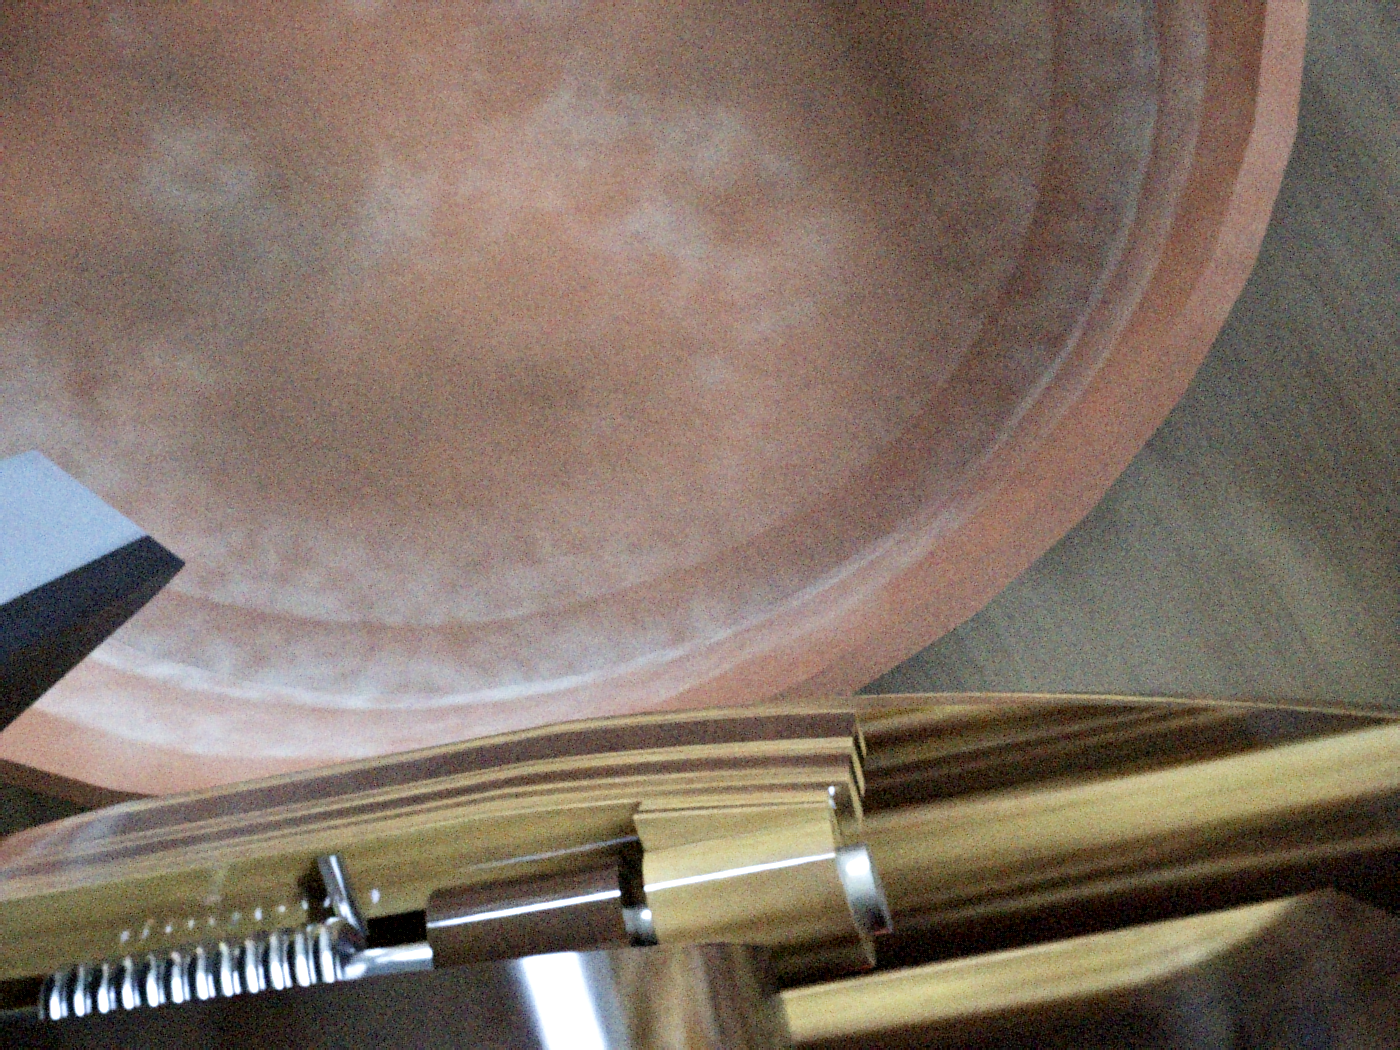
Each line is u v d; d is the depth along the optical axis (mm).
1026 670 143
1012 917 92
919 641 124
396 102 153
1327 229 140
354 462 151
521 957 69
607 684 140
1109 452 121
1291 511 139
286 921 76
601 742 89
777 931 68
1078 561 142
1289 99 121
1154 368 121
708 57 147
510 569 148
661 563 145
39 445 159
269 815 85
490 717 140
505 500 148
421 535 150
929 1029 66
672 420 145
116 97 159
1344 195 140
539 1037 51
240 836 81
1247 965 65
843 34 144
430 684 148
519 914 70
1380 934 66
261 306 154
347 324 153
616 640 145
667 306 146
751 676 127
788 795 73
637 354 146
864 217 143
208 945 73
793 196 144
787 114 145
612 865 71
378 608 150
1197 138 126
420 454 150
